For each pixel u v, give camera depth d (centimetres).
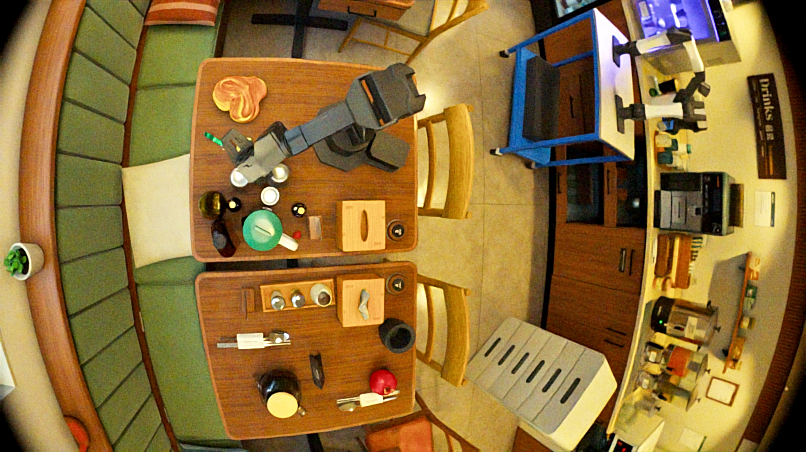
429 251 191.5
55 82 43.9
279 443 164.1
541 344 179.2
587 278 190.2
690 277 145.0
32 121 42.2
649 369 156.3
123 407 71.2
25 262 40.8
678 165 143.1
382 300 94.3
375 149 92.7
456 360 114.4
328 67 90.2
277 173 80.7
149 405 88.9
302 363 94.6
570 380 146.2
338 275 96.6
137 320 96.1
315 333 95.7
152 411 89.8
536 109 176.2
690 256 143.9
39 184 45.4
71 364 50.5
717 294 138.4
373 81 51.1
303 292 92.7
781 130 88.2
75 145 58.0
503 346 200.4
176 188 91.2
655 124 142.2
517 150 180.5
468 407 216.3
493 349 204.1
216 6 90.8
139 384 85.2
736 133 119.6
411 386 110.4
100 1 52.1
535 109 175.8
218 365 84.2
